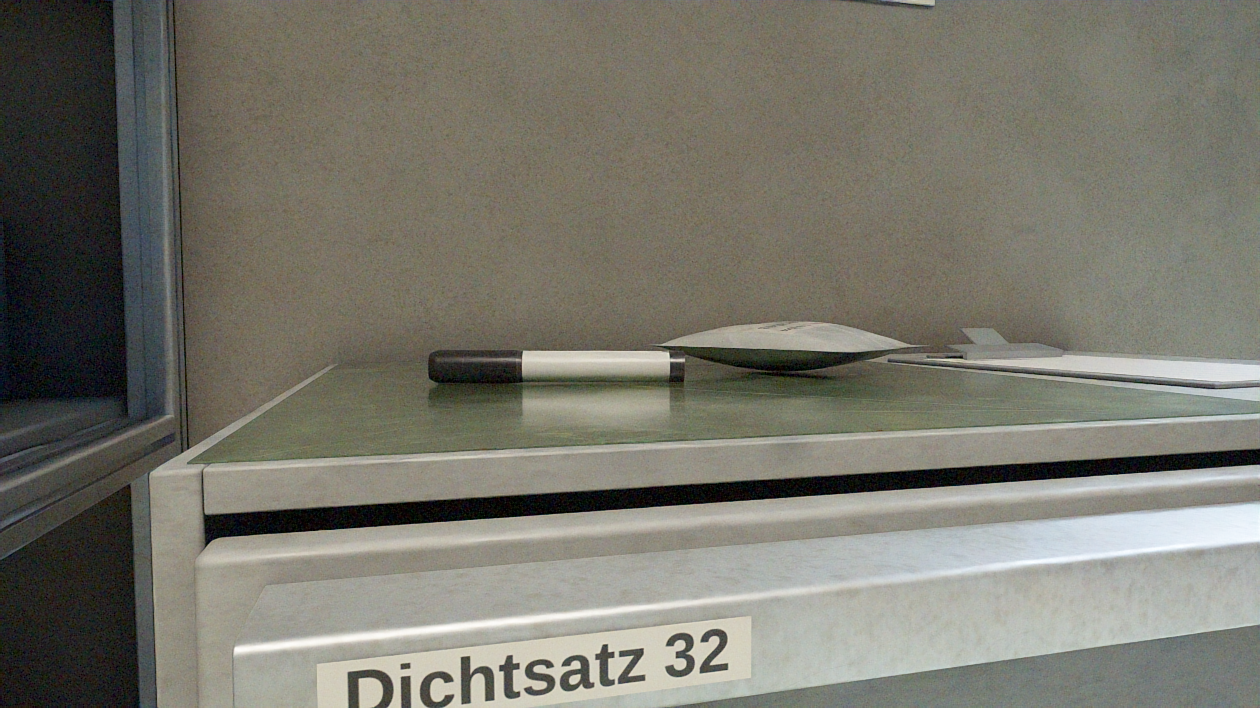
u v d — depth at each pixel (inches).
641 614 6.59
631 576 7.27
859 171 28.11
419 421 10.73
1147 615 8.02
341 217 23.66
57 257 21.79
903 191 28.62
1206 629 8.24
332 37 23.34
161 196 21.27
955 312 29.45
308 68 23.21
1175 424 10.72
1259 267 33.25
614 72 25.61
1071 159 30.47
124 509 22.54
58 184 21.71
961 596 7.41
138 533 21.54
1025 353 23.49
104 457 16.69
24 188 21.51
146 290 21.61
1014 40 29.52
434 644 6.15
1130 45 30.92
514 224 25.02
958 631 7.43
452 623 6.23
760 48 26.89
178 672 7.63
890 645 7.24
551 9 24.98
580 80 25.33
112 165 22.03
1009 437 10.02
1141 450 10.59
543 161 25.16
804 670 7.02
